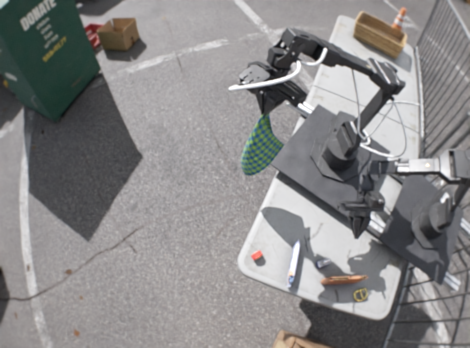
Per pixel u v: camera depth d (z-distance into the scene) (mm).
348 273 848
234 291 1495
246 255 881
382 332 1334
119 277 1499
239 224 1687
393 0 3515
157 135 1984
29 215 1643
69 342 1238
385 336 1218
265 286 1510
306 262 870
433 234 801
